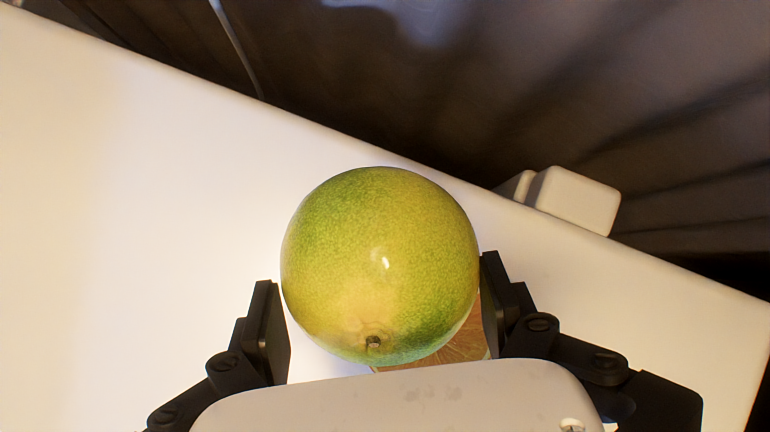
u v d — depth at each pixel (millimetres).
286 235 236
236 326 232
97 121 396
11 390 383
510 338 198
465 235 231
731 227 705
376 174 232
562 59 411
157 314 388
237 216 393
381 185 226
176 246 391
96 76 398
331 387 176
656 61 389
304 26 600
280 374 229
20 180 392
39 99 396
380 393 169
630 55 407
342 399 169
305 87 840
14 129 395
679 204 681
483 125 635
